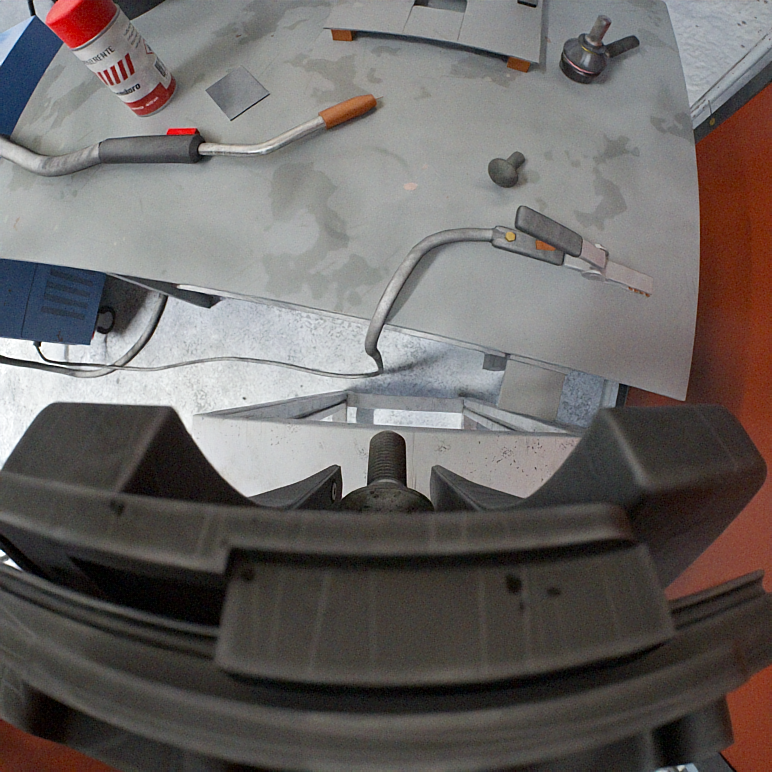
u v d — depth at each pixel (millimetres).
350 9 334
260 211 361
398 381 1208
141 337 1206
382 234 358
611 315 351
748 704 224
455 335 356
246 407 441
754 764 158
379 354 497
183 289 1032
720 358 492
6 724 364
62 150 370
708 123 501
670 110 346
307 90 359
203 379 1226
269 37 360
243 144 341
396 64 356
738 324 452
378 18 333
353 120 358
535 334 354
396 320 358
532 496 53
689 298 348
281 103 360
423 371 1205
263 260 361
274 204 361
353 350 1211
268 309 1218
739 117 412
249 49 361
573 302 353
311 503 94
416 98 356
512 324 355
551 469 322
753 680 237
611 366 352
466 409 1020
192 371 1227
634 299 350
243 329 1221
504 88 353
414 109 356
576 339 353
